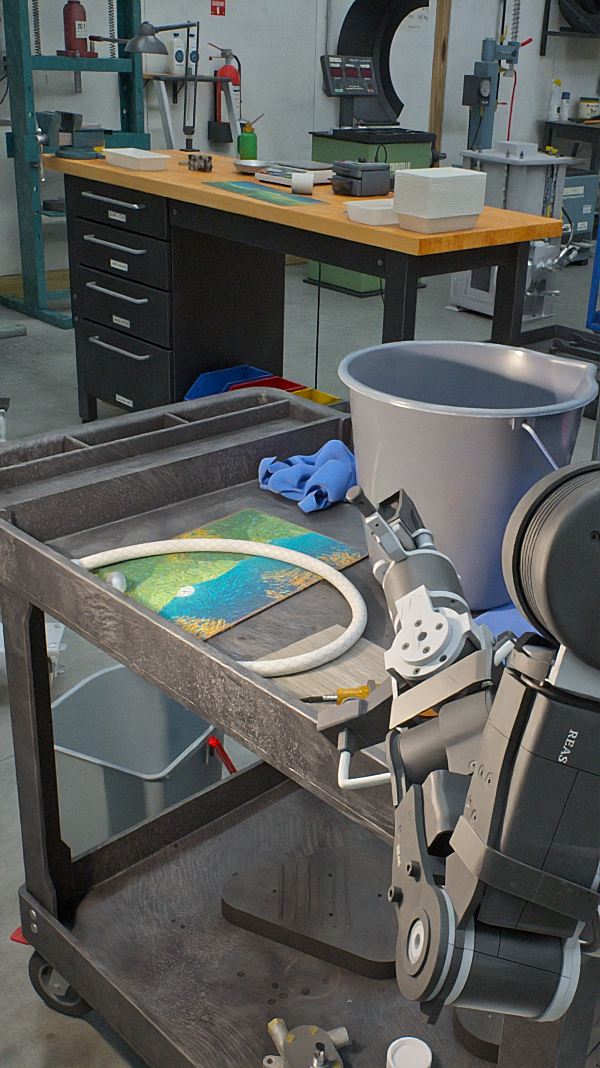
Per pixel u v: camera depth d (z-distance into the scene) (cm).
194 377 380.9
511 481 127.3
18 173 533.4
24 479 156.5
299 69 671.4
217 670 111.7
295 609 135.6
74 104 573.4
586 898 56.7
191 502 163.3
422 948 58.3
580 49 863.0
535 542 57.0
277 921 165.7
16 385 457.2
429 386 149.1
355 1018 154.6
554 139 874.4
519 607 60.8
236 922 168.6
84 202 380.8
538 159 582.9
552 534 54.3
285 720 106.4
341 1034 147.8
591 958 93.3
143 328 376.1
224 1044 149.4
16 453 162.0
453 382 149.6
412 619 77.3
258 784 196.5
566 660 55.6
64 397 447.1
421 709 72.7
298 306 615.2
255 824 190.5
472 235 293.4
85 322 399.4
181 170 369.1
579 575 54.3
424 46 740.9
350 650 127.1
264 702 108.0
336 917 167.2
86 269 390.4
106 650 126.8
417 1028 153.8
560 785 56.7
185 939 165.9
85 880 172.8
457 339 571.4
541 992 58.8
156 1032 143.6
